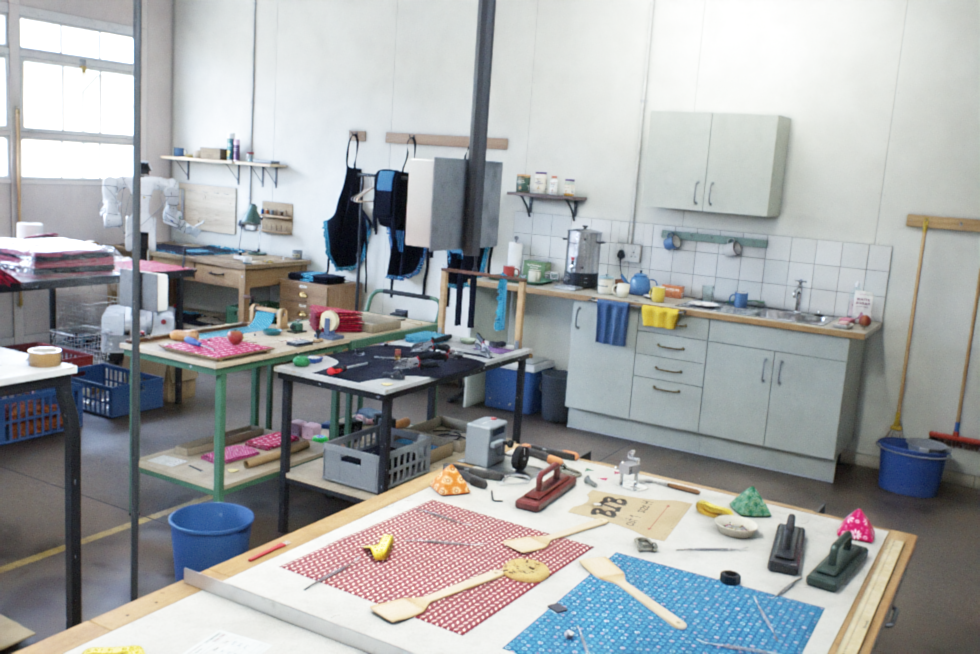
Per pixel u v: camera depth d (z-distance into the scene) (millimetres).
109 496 4591
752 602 1809
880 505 5223
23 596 3543
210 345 4193
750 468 5737
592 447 5951
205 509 3657
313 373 4065
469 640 1594
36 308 7730
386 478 3974
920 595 4088
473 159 1316
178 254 7735
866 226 5785
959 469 5676
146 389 6056
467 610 1698
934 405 5706
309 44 7755
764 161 5748
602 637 1633
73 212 7897
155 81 8415
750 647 1633
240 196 8319
